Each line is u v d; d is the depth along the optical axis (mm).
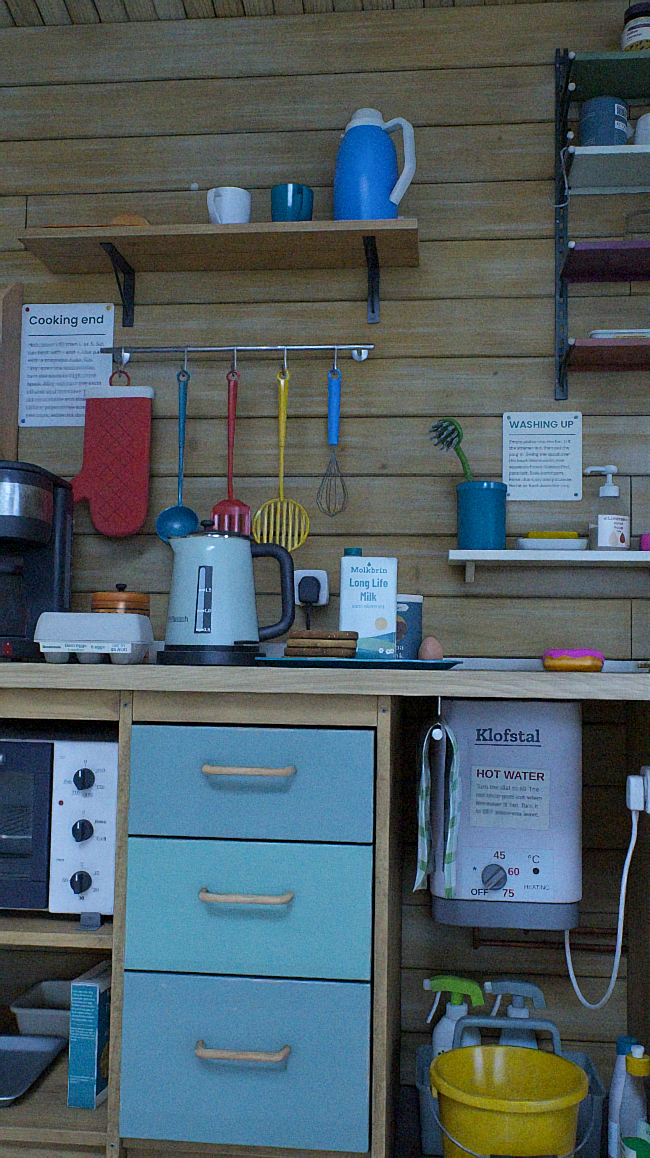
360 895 1508
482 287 2132
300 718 1554
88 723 2151
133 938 1537
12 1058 1830
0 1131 1566
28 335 2221
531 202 2134
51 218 2237
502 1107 1473
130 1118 1519
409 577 2106
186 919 1531
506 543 2091
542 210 2131
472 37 2171
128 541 2170
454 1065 1654
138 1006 1529
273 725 2112
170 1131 1512
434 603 2097
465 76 2167
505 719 1840
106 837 1630
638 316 2096
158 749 1553
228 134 2211
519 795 1828
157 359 2193
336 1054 1496
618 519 1994
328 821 1520
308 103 2197
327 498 2134
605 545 1984
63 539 1987
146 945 1534
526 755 1832
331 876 1514
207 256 2113
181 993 1524
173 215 2210
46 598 1971
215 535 1785
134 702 1581
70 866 1633
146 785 1551
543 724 1833
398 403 2133
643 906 1851
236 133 2212
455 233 2146
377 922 1520
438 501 2111
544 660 1849
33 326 2221
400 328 2143
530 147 2143
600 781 2040
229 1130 1503
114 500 2096
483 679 1494
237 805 1535
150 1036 1524
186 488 2165
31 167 2250
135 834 1548
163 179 2218
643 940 1848
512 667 2066
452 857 1514
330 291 2164
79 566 2176
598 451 2085
